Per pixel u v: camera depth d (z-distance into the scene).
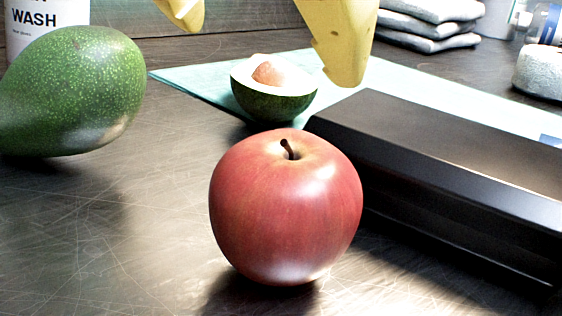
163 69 0.492
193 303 0.220
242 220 0.206
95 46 0.268
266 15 0.717
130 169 0.315
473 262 0.281
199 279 0.234
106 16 0.546
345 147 0.291
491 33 0.970
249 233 0.205
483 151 0.292
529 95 0.629
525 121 0.523
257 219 0.203
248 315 0.219
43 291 0.212
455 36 0.806
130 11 0.564
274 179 0.206
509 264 0.259
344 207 0.210
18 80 0.268
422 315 0.236
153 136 0.362
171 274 0.234
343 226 0.211
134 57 0.284
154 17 0.589
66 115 0.269
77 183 0.291
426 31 0.739
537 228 0.247
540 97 0.613
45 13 0.400
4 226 0.246
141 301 0.216
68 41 0.267
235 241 0.211
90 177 0.299
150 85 0.454
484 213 0.258
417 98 0.537
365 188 0.288
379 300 0.240
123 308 0.211
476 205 0.259
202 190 0.306
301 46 0.674
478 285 0.263
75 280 0.221
